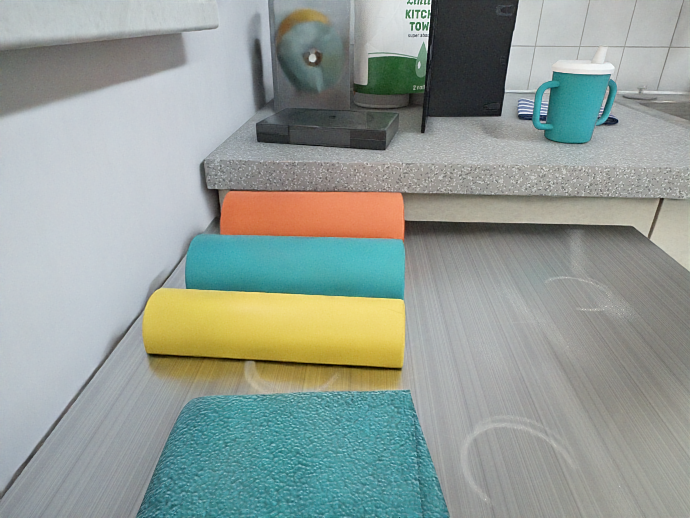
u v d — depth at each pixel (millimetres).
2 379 284
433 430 300
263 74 979
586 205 645
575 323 404
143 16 346
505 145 670
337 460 265
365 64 893
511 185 596
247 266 422
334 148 651
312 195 524
